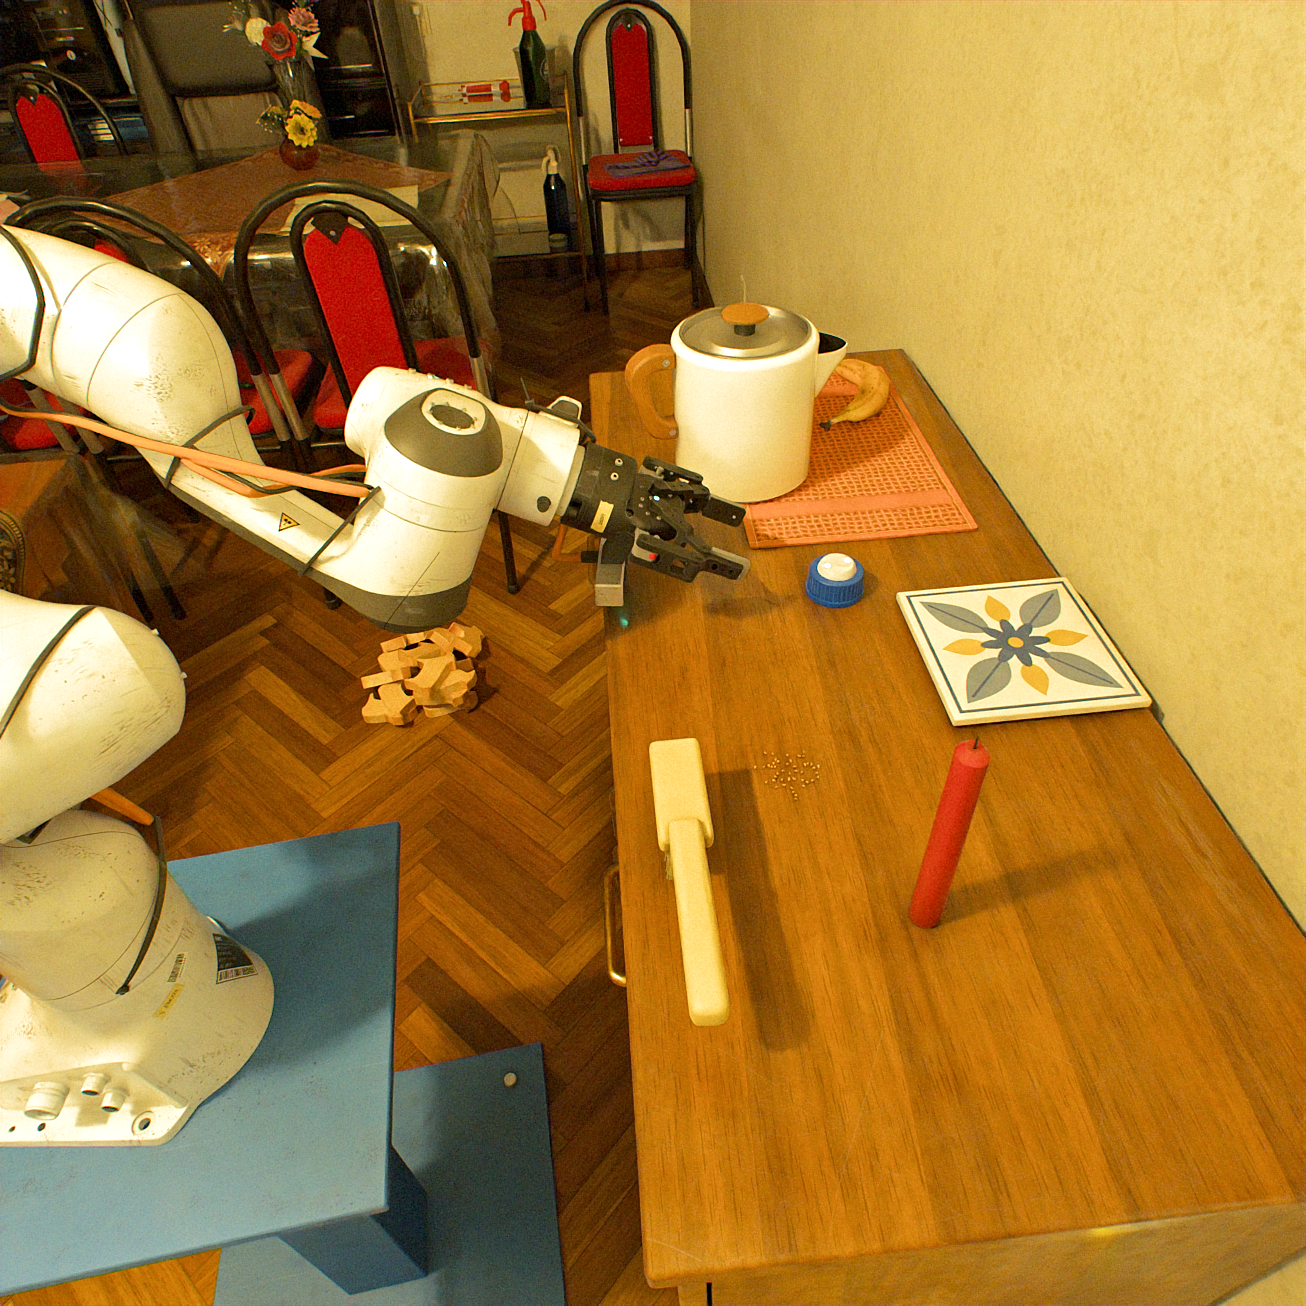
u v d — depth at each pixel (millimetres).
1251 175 574
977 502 931
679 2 3198
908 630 789
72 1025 605
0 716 474
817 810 650
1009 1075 506
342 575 676
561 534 821
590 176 3201
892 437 1031
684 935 503
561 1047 1368
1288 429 563
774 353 842
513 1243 1167
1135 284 710
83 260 611
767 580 851
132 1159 651
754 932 580
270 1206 624
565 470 720
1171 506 690
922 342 1195
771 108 2002
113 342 600
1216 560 643
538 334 3359
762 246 2263
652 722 722
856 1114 495
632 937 581
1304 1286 619
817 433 1047
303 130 2287
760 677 754
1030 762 673
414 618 676
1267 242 566
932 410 1081
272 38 2189
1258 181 569
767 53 1989
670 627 807
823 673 754
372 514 642
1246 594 615
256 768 1818
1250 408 595
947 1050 518
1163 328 679
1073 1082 502
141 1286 1160
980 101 954
